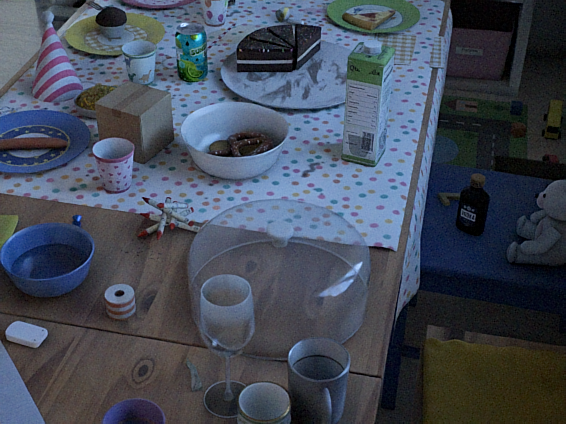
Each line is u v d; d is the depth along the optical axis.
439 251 2.034
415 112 1.925
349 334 1.389
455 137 3.297
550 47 3.806
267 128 1.783
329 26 2.268
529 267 1.995
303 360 1.259
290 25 2.108
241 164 1.651
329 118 1.907
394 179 1.721
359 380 1.314
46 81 1.929
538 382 1.664
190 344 1.369
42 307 1.426
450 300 2.594
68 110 1.915
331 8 2.326
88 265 1.433
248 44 2.025
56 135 1.832
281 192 1.688
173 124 1.877
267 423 1.164
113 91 1.769
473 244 2.057
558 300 1.964
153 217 1.578
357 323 1.409
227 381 1.266
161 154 1.785
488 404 1.619
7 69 3.668
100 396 1.281
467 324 2.515
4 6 4.156
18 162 1.751
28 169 1.714
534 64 3.781
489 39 3.472
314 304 1.443
